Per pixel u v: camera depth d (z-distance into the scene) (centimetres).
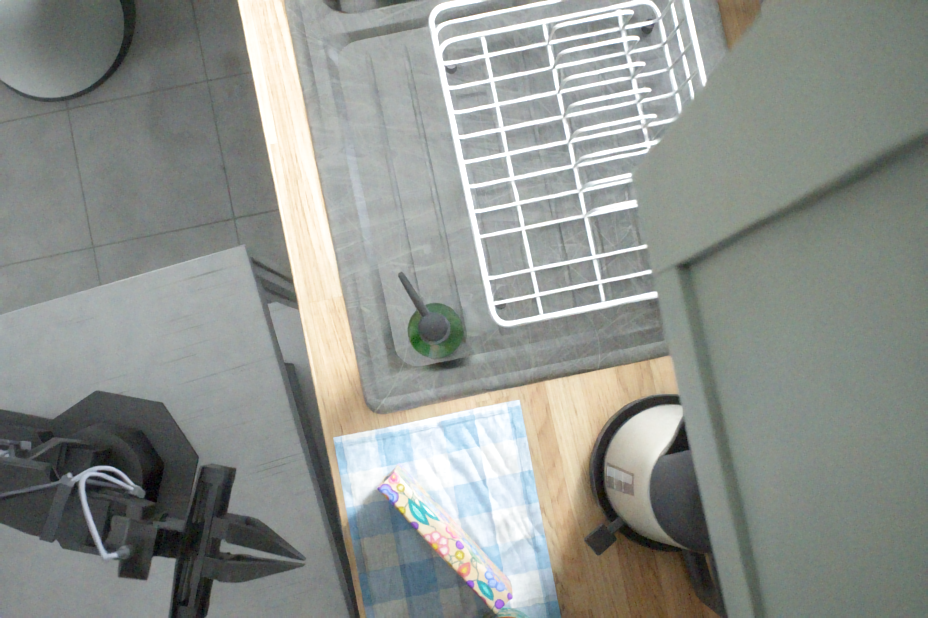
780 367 45.7
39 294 211.5
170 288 131.1
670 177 55.5
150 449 127.5
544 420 119.1
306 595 128.8
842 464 40.4
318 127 120.8
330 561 129.0
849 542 41.4
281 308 197.3
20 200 212.7
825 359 39.8
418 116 121.4
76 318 130.9
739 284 49.4
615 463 110.5
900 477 35.0
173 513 128.5
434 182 121.0
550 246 120.7
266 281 141.4
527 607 117.7
